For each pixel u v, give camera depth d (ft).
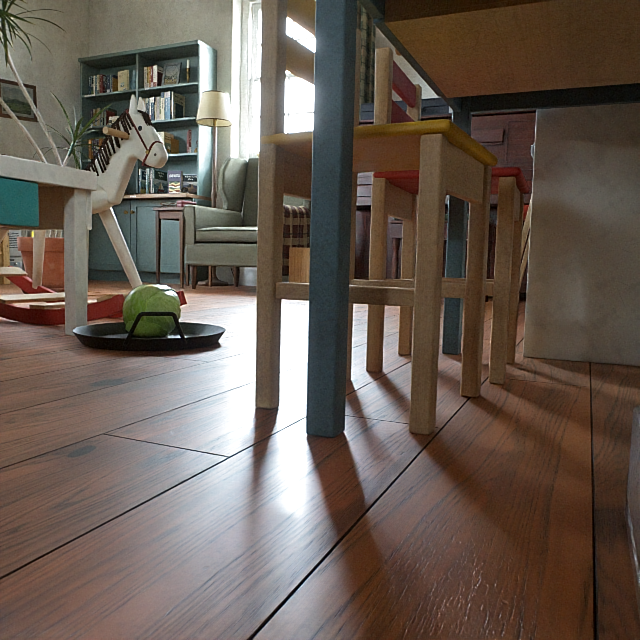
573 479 2.145
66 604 1.298
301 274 13.254
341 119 2.443
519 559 1.551
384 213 4.026
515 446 2.523
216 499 1.893
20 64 16.439
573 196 4.758
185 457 2.283
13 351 4.626
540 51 3.347
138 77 16.977
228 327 6.593
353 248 3.764
